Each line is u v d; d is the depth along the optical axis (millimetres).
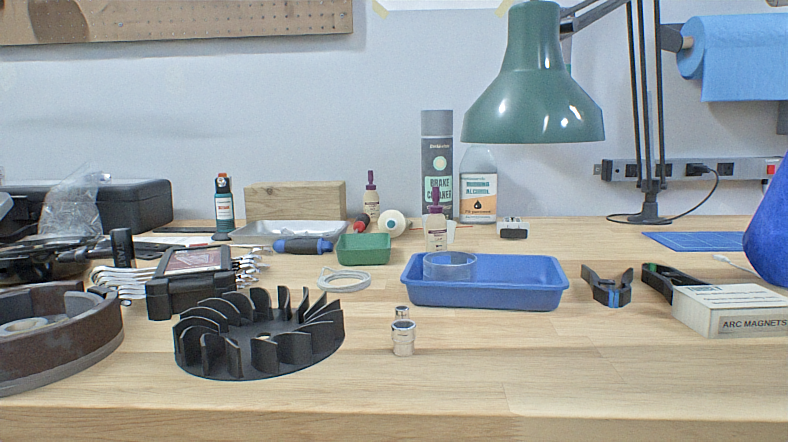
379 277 691
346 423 376
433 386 404
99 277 627
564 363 437
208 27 1063
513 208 1117
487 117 480
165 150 1148
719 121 1050
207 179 1155
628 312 548
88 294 526
